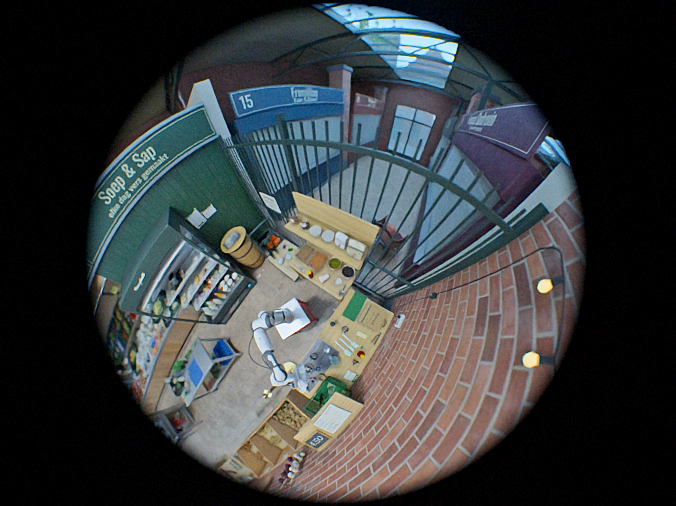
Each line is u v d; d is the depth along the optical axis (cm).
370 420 42.6
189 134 56.3
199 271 143.1
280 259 226.2
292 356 170.5
